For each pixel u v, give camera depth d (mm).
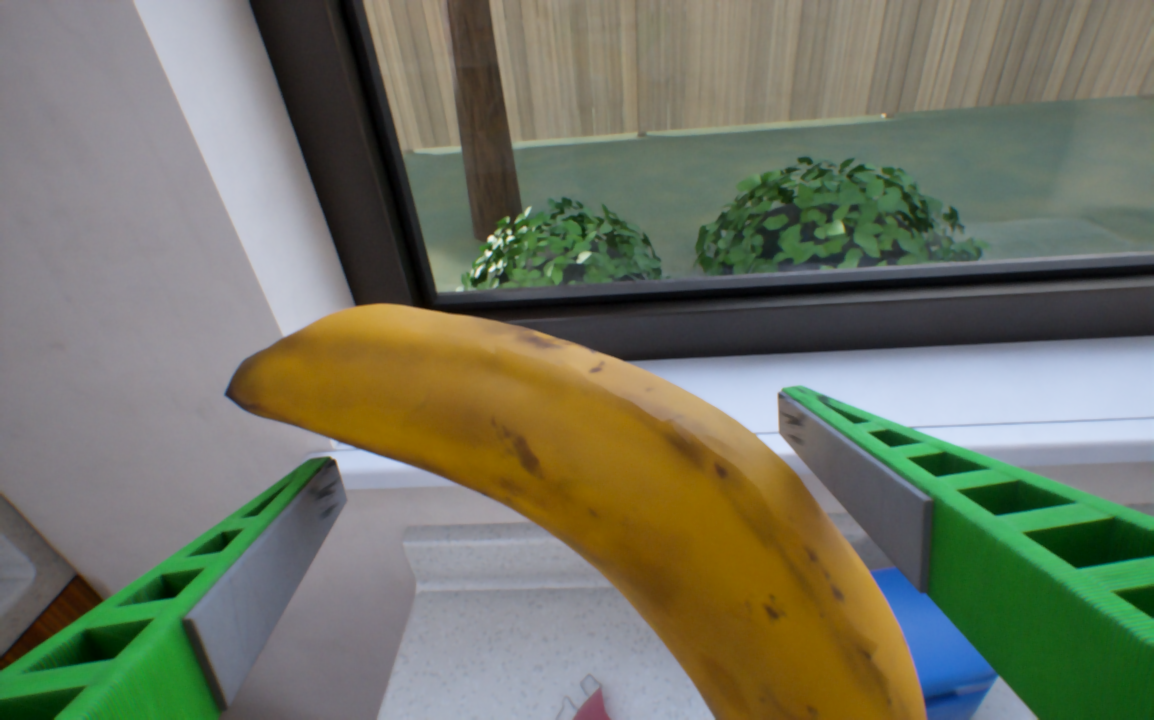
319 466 97
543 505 86
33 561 437
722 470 81
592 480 82
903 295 414
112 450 389
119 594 65
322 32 322
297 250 351
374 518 422
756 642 79
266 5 315
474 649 391
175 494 412
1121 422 347
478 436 85
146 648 55
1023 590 52
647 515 80
